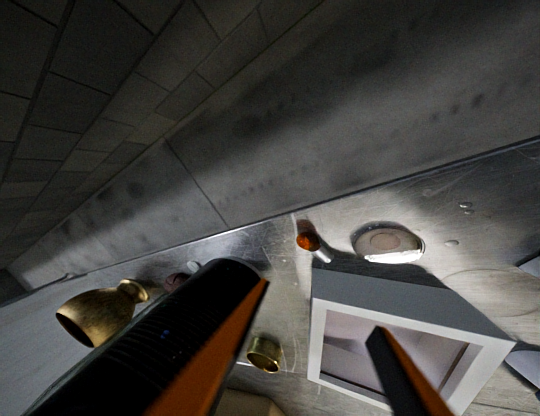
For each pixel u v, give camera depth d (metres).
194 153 1.261
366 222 0.134
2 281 4.903
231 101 1.032
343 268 0.155
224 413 0.301
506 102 0.667
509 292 0.117
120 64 0.679
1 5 0.431
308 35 0.800
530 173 0.094
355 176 0.945
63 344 0.457
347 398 0.221
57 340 0.500
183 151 1.289
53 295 1.578
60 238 2.750
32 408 0.269
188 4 0.574
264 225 0.168
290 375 0.247
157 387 0.081
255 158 1.110
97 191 1.889
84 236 2.415
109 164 1.419
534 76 0.623
